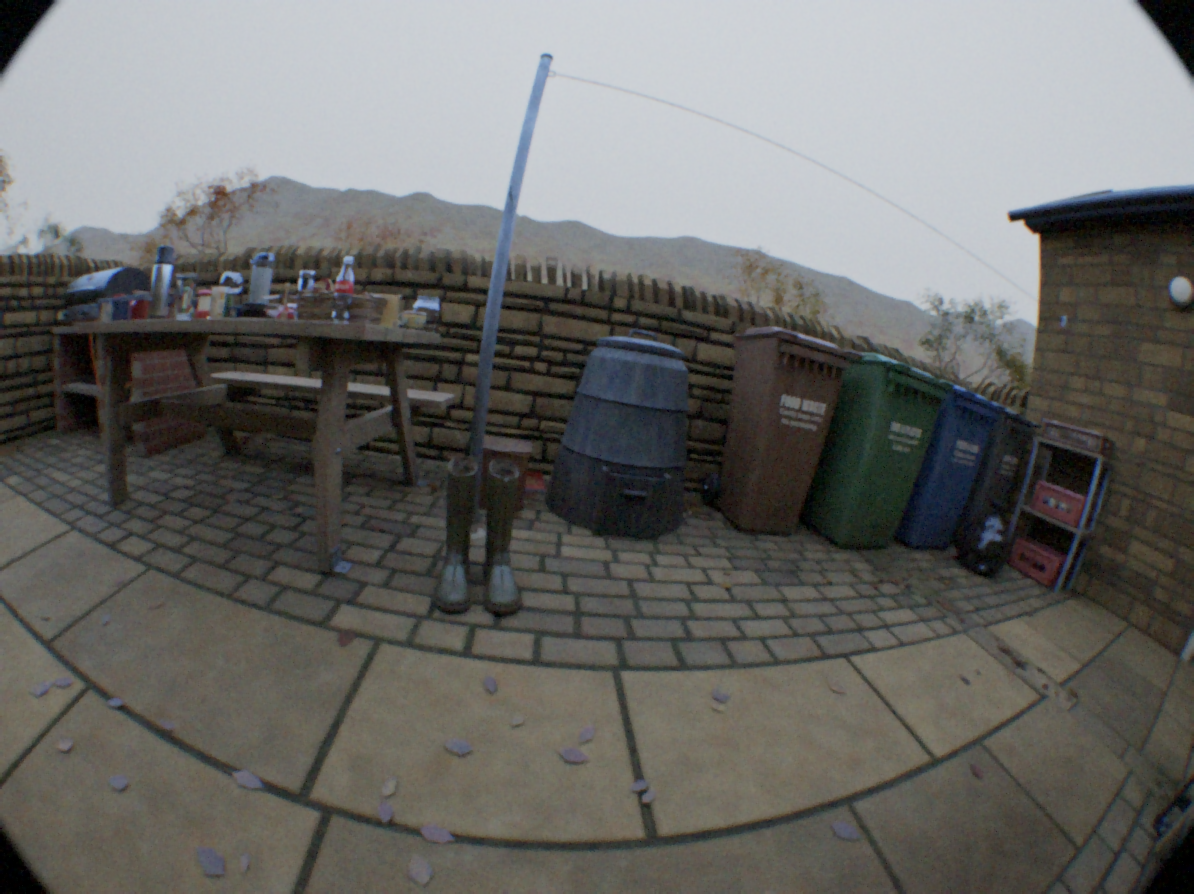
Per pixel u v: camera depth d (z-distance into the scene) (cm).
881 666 96.5
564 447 191.1
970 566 171.1
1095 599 122.3
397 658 81.8
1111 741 35.7
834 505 196.7
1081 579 137.6
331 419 100.4
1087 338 142.9
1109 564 117.4
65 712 22.6
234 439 175.2
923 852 36.1
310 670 68.9
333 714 60.4
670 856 45.1
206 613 70.3
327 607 91.1
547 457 245.1
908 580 159.0
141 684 41.8
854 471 183.0
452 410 233.3
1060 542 161.4
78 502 79.4
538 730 70.8
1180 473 69.9
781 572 158.8
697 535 189.1
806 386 177.0
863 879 34.8
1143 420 100.3
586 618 113.4
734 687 89.6
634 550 164.3
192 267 185.2
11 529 42.7
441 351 225.4
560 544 160.1
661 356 174.2
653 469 175.5
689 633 112.9
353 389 171.7
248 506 129.0
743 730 75.1
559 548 156.5
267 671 63.4
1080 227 127.6
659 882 40.1
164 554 82.5
